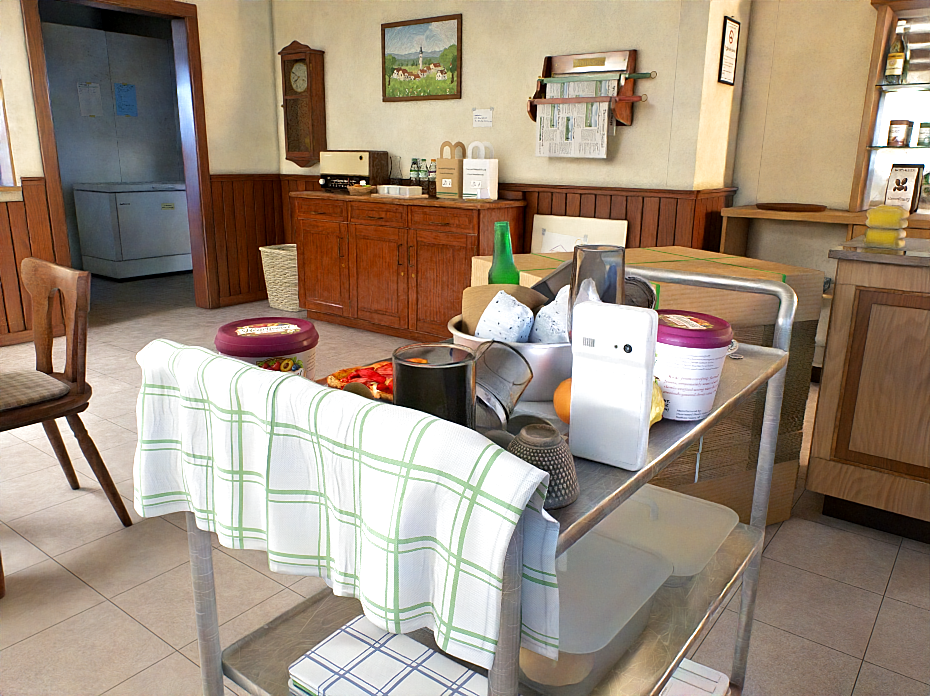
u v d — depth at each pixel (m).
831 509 2.399
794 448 2.306
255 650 0.928
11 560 2.084
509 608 0.549
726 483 2.198
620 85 3.916
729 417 2.147
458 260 4.180
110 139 6.938
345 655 0.864
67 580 1.991
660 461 0.735
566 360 0.901
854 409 2.248
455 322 1.003
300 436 0.609
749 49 4.085
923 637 1.803
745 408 2.166
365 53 4.970
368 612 0.571
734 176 4.272
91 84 6.715
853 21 3.756
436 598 0.539
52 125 4.352
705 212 3.947
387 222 4.456
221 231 5.399
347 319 4.943
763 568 2.098
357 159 4.787
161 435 0.744
